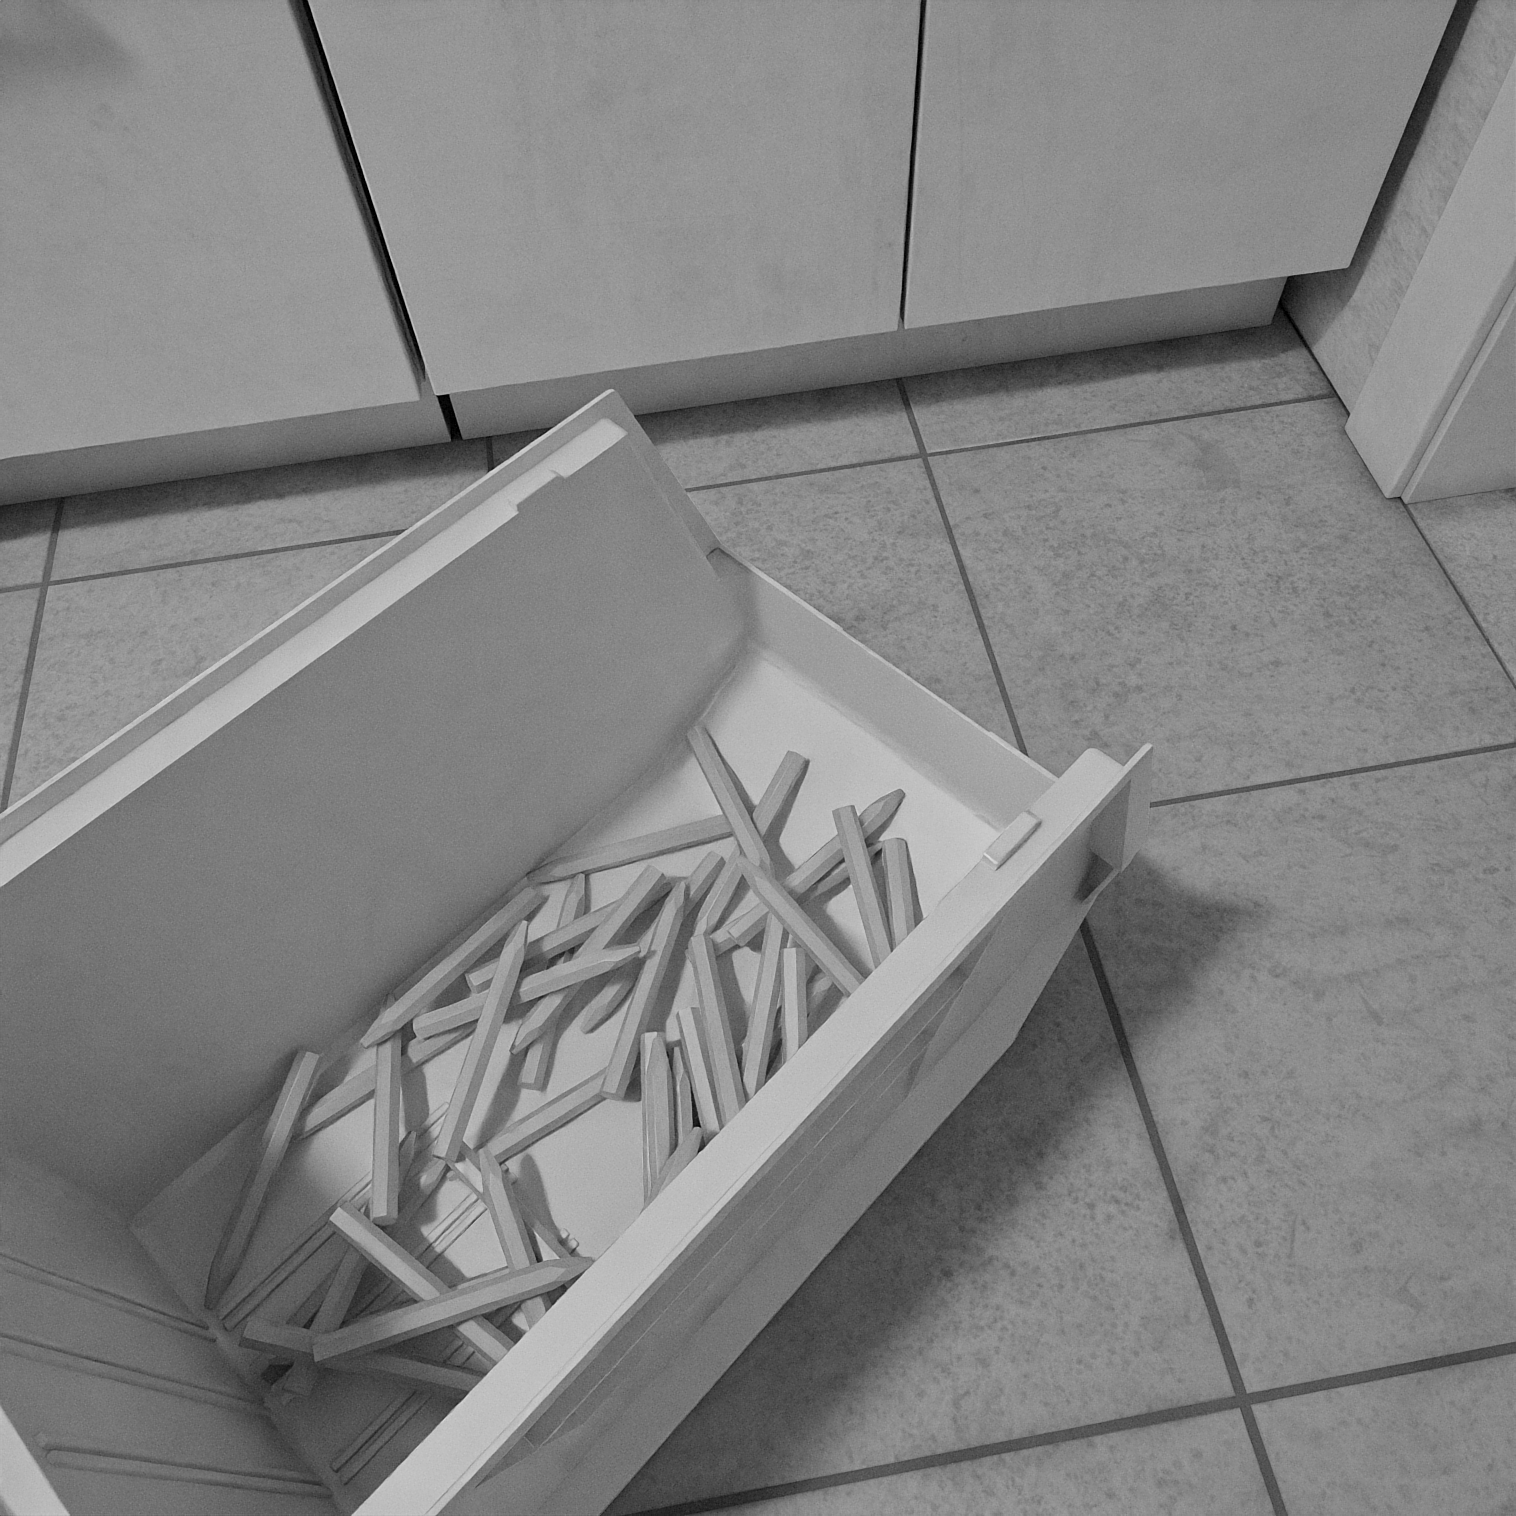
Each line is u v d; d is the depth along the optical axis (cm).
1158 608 79.8
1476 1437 54.5
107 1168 56.9
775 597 67.5
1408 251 79.3
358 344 74.9
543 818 67.5
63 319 70.5
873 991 40.5
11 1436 34.5
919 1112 62.0
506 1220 57.1
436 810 60.0
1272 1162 61.1
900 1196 60.8
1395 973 66.0
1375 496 84.2
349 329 74.0
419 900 63.2
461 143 65.9
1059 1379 56.3
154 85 61.1
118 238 67.1
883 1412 55.9
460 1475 33.6
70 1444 36.1
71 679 79.9
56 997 48.7
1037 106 69.5
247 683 48.2
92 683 79.6
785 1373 56.8
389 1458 54.8
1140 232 77.4
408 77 62.7
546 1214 60.2
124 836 46.7
